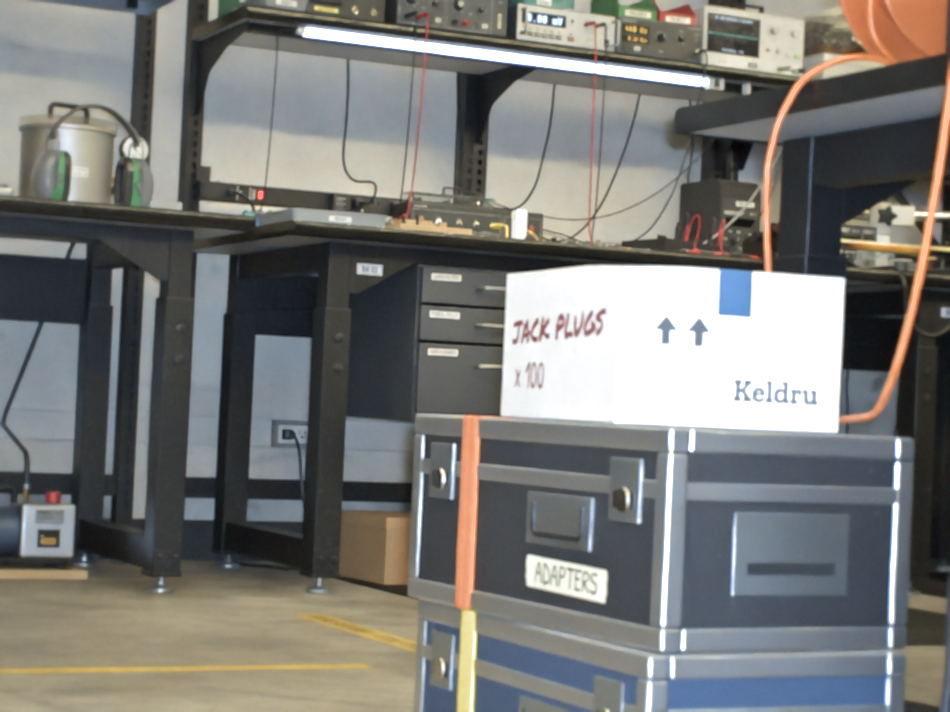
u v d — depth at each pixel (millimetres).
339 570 4898
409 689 3030
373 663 3310
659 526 1871
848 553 1961
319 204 5129
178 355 4296
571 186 5640
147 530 4322
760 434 1911
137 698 2819
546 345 2105
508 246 4552
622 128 5708
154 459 4303
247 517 5243
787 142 2494
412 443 5413
